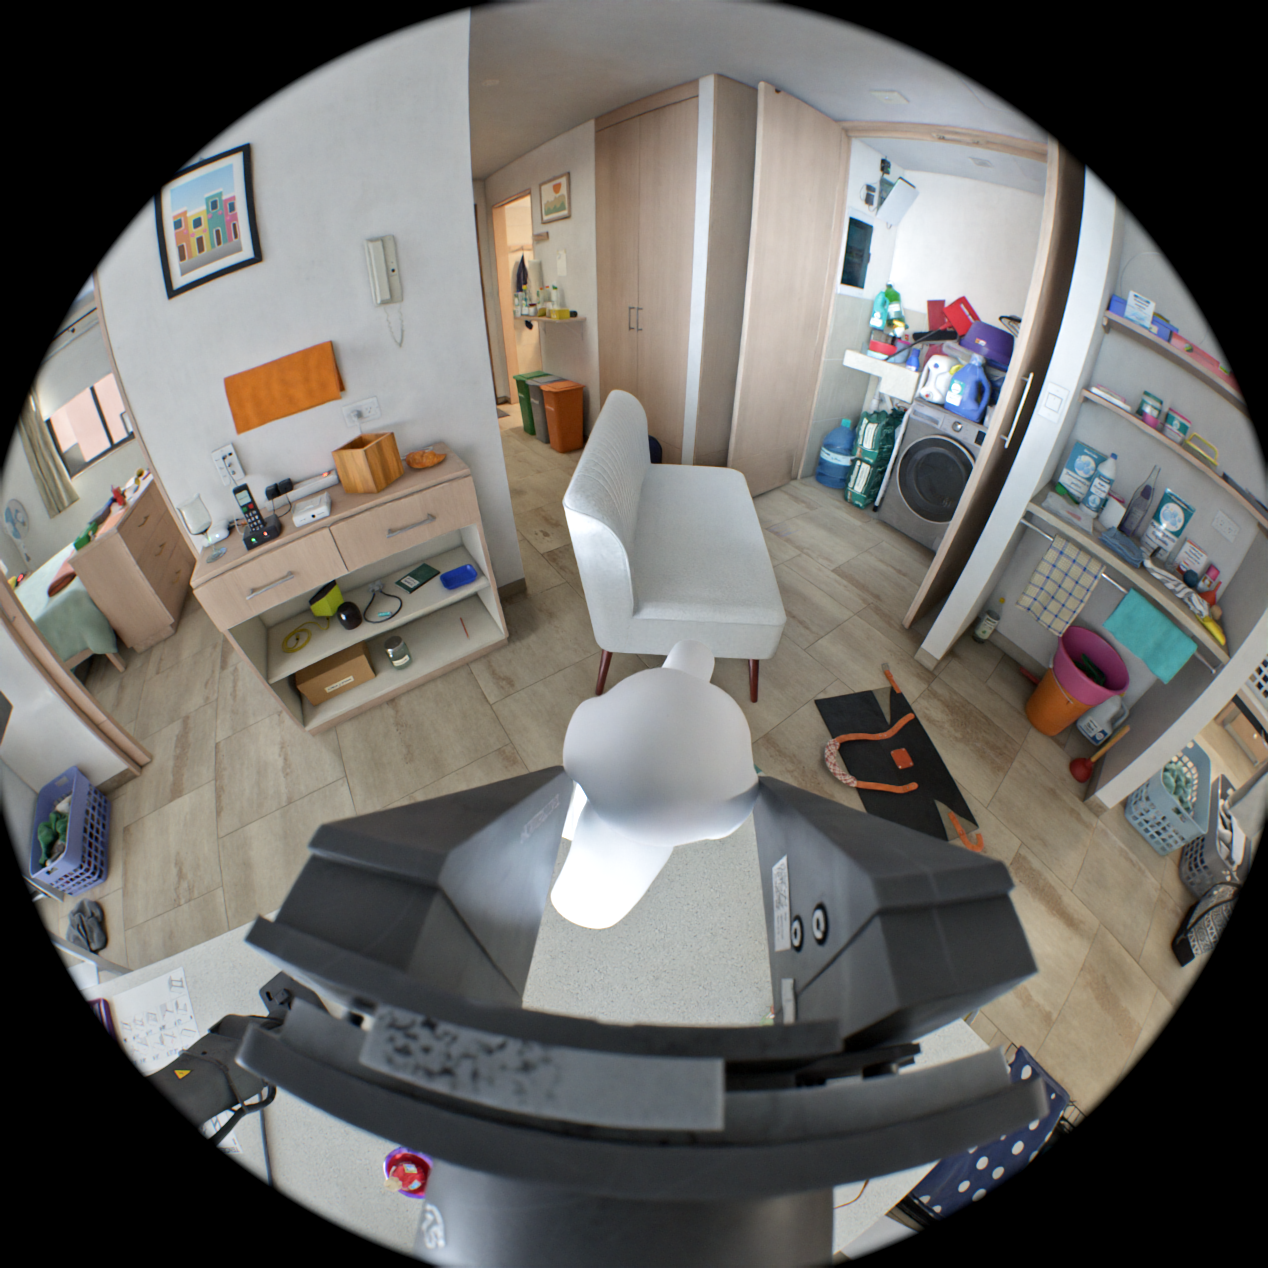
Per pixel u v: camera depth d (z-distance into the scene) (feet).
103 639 4.747
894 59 1.789
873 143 4.547
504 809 0.284
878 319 7.626
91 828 3.145
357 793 4.364
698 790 0.366
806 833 0.281
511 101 4.094
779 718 5.195
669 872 1.674
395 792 4.415
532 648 5.988
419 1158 0.634
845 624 6.380
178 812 3.825
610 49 2.657
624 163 5.530
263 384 2.950
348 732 4.929
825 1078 0.191
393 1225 0.556
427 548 5.406
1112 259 1.796
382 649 5.505
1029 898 3.340
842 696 5.399
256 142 1.471
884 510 8.475
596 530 3.655
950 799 4.286
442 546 5.525
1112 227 1.441
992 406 5.979
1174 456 2.720
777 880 0.333
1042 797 4.169
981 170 3.897
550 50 2.575
